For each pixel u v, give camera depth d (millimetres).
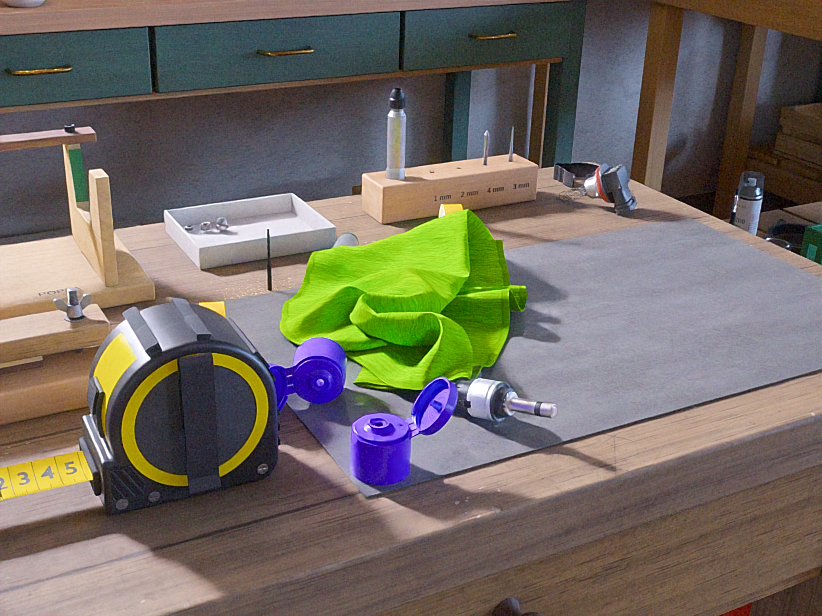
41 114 2124
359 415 549
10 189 2152
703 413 563
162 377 450
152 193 2297
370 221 811
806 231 2012
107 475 457
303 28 1796
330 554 448
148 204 2302
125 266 689
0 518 464
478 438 532
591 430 542
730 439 541
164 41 1694
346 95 2426
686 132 2963
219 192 2369
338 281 693
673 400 572
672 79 2246
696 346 632
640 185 910
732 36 2908
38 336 540
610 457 522
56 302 551
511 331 643
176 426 463
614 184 831
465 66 2000
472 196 834
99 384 463
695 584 632
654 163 2313
